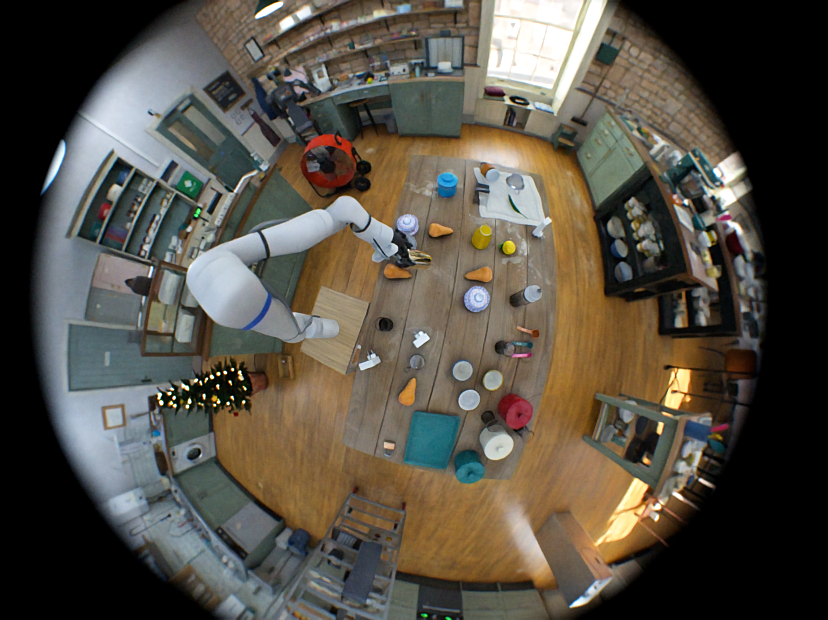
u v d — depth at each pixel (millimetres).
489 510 974
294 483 1364
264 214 1235
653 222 719
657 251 653
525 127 1682
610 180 1001
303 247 306
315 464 1397
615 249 1085
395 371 734
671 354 770
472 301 663
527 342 645
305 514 1228
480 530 905
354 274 1751
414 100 1478
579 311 1262
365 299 1677
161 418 947
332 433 1456
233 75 1042
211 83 853
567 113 1164
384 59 1172
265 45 765
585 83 697
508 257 743
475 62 1080
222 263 166
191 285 145
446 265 789
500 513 934
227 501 1020
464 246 792
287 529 1134
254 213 1125
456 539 914
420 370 717
